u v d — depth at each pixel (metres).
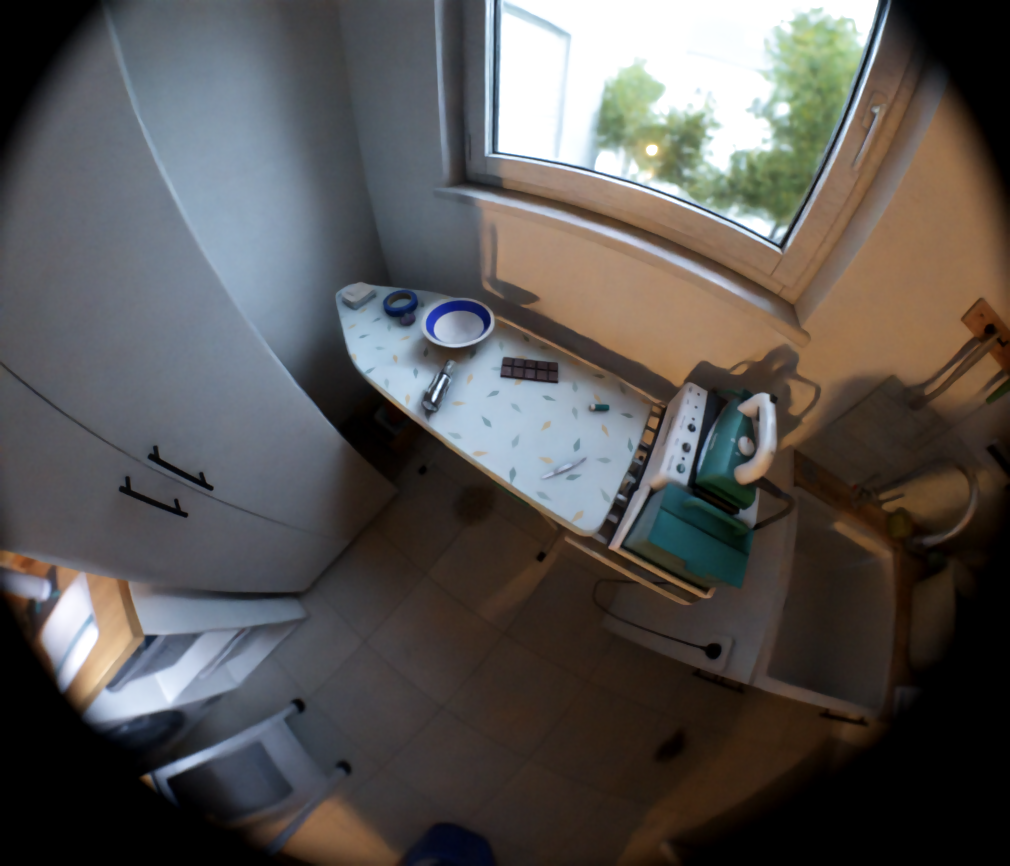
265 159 0.585
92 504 0.179
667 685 0.677
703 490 0.384
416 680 0.752
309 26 0.403
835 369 0.371
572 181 0.603
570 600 1.000
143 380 0.256
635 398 0.671
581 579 1.060
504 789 0.412
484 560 1.127
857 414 0.355
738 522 0.319
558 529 1.192
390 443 1.284
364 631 0.871
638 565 0.423
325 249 0.948
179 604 0.364
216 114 0.390
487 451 0.584
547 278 0.770
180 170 0.396
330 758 0.428
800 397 0.465
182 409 0.332
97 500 0.189
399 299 0.910
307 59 0.477
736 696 0.548
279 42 0.381
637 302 0.642
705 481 0.374
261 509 0.573
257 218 0.668
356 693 0.673
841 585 0.378
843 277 0.285
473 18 0.396
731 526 0.346
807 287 0.401
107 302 0.176
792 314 0.423
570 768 0.469
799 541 0.512
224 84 0.354
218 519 0.454
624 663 0.783
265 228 0.709
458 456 1.463
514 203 0.661
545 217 0.620
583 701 0.687
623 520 0.465
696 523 0.359
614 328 0.736
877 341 0.274
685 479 0.418
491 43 0.449
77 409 0.158
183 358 0.312
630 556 0.412
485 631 0.916
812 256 0.349
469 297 1.038
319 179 0.774
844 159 0.207
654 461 0.501
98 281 0.156
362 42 0.493
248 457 0.497
